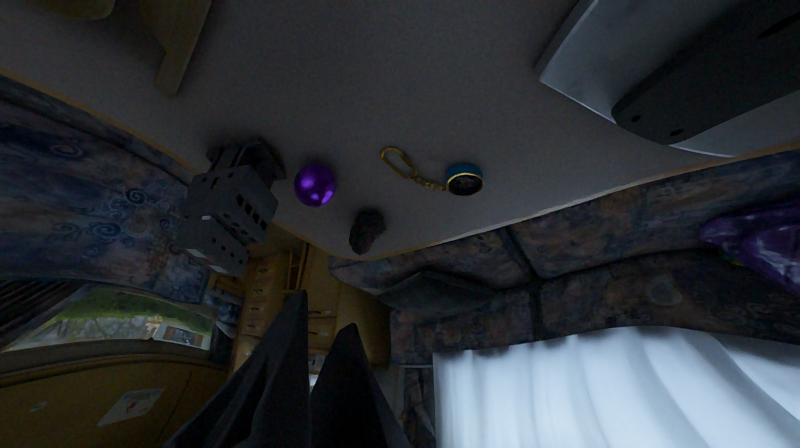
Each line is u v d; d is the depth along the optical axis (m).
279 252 2.250
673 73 0.132
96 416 1.633
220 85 0.191
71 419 1.589
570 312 0.969
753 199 0.574
